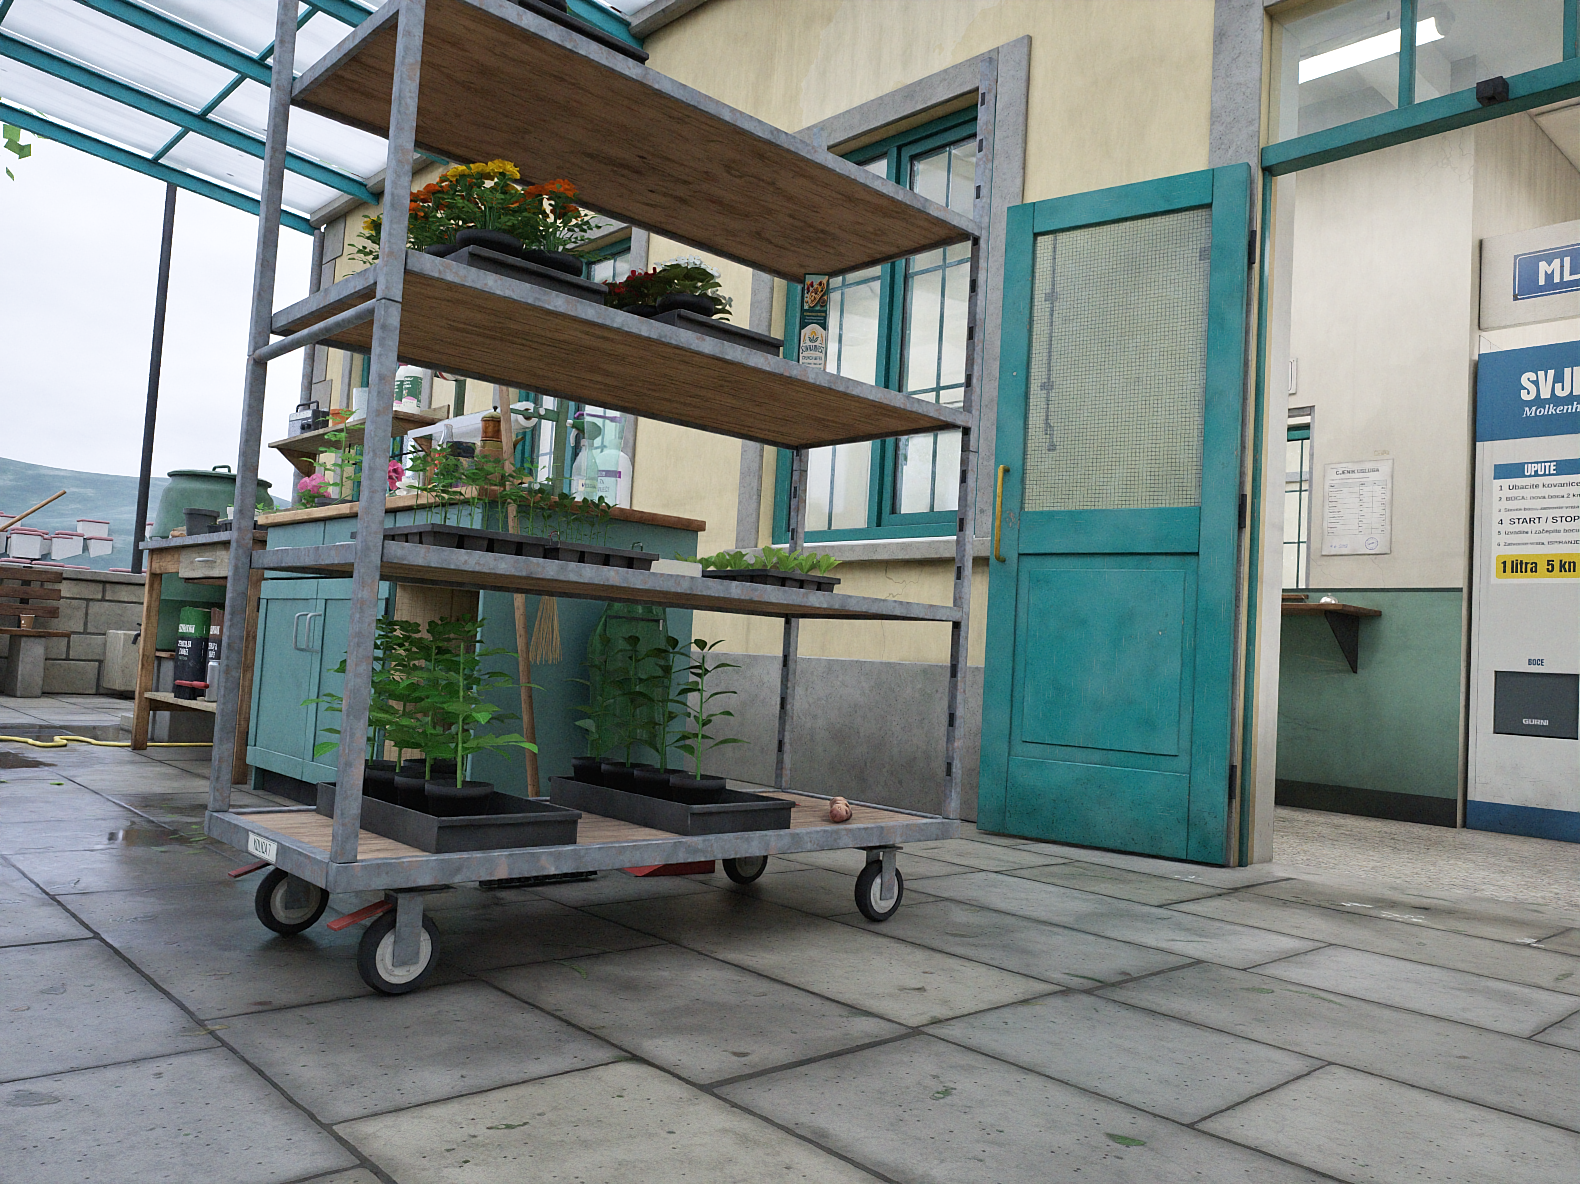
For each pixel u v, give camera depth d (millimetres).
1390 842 4298
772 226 2629
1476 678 4940
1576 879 3647
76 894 2263
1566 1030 1933
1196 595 3547
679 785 2152
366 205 8696
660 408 2612
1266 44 3640
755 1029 1685
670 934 2226
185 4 6496
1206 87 3755
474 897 2447
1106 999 1954
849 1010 1805
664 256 5861
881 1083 1497
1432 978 2238
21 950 1862
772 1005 1807
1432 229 5170
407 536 1891
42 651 7640
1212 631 3500
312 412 5169
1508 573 4885
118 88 7402
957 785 2526
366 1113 1307
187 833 2991
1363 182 5407
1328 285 5486
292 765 3586
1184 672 3549
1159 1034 1777
